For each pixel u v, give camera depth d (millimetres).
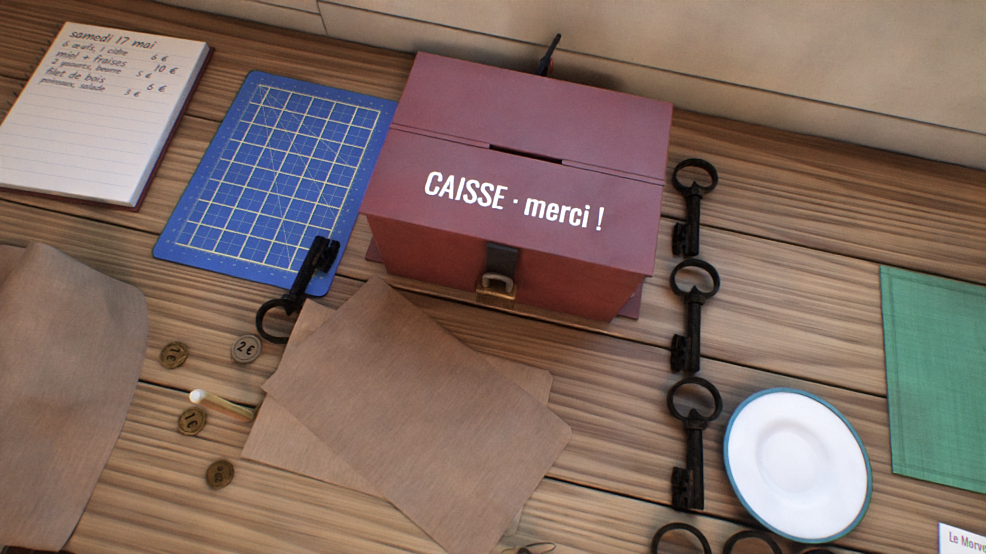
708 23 513
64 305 425
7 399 397
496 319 507
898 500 461
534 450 461
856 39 495
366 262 524
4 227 521
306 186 551
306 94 595
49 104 563
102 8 634
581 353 498
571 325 510
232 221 532
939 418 487
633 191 421
